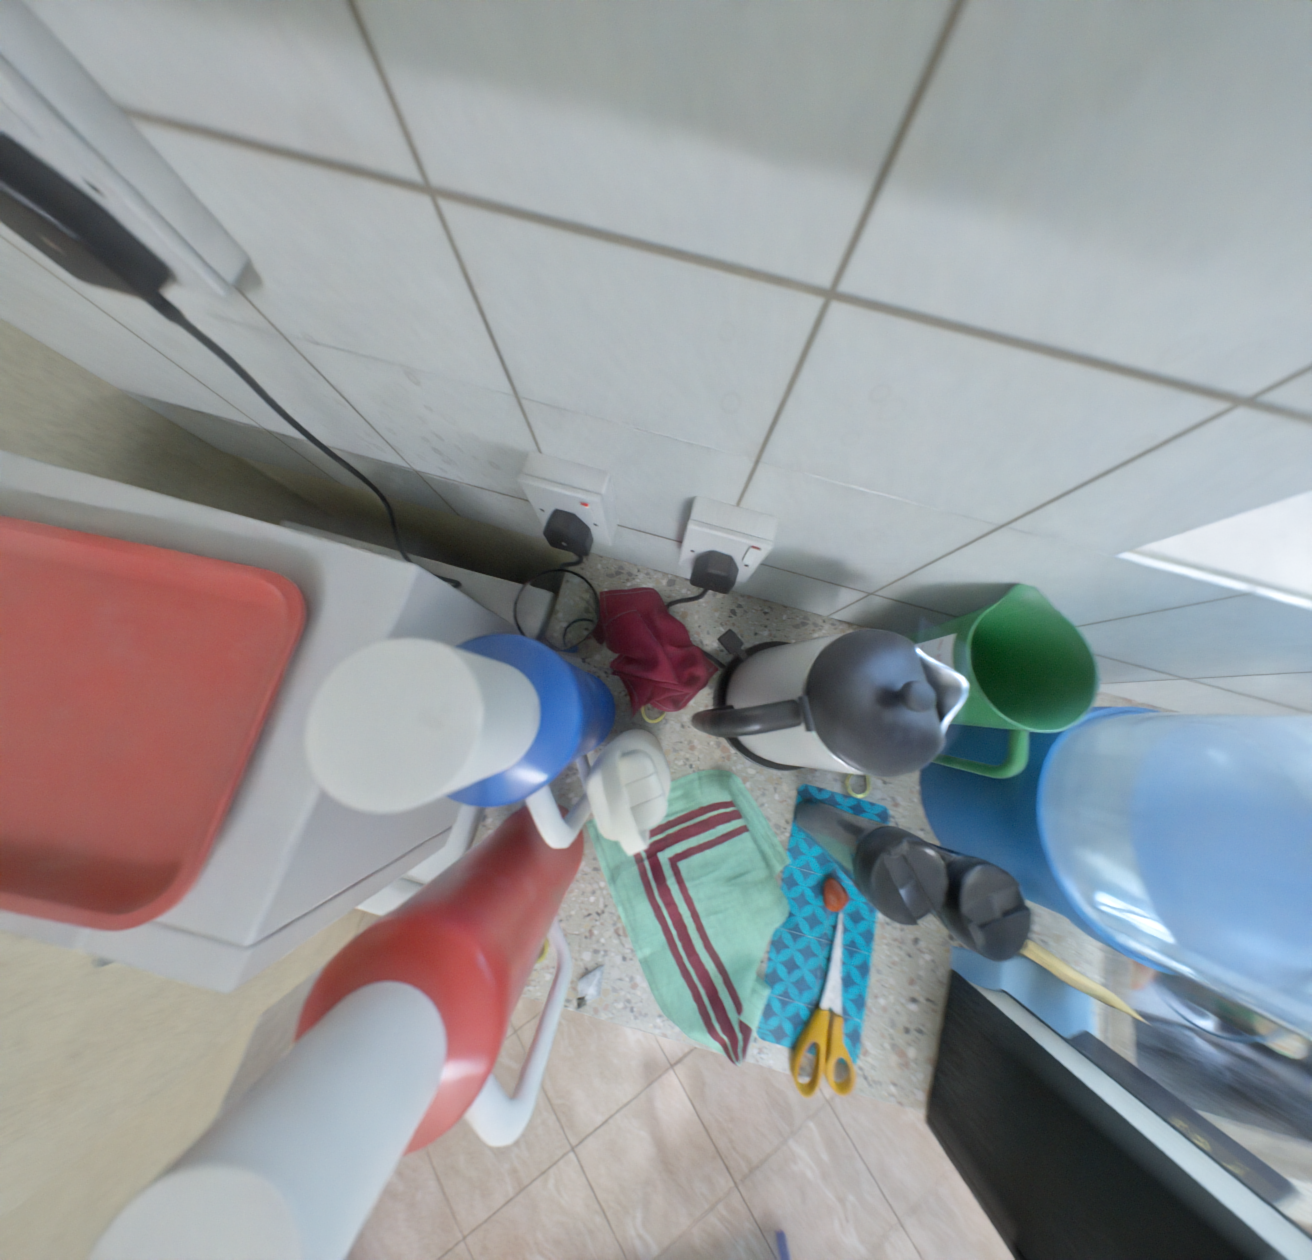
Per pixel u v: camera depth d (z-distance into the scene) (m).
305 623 0.263
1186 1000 0.551
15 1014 0.456
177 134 0.157
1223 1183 0.241
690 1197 1.065
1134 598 0.284
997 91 0.097
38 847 0.225
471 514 0.480
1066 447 0.184
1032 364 0.154
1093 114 0.097
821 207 0.127
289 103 0.138
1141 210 0.110
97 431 0.399
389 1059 0.142
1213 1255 0.213
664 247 0.150
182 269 0.187
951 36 0.092
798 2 0.093
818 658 0.256
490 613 0.405
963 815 0.393
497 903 0.225
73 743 0.238
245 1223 0.100
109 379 0.388
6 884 0.209
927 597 0.369
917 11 0.090
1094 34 0.087
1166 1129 0.273
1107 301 0.130
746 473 0.265
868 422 0.200
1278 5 0.079
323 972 0.181
